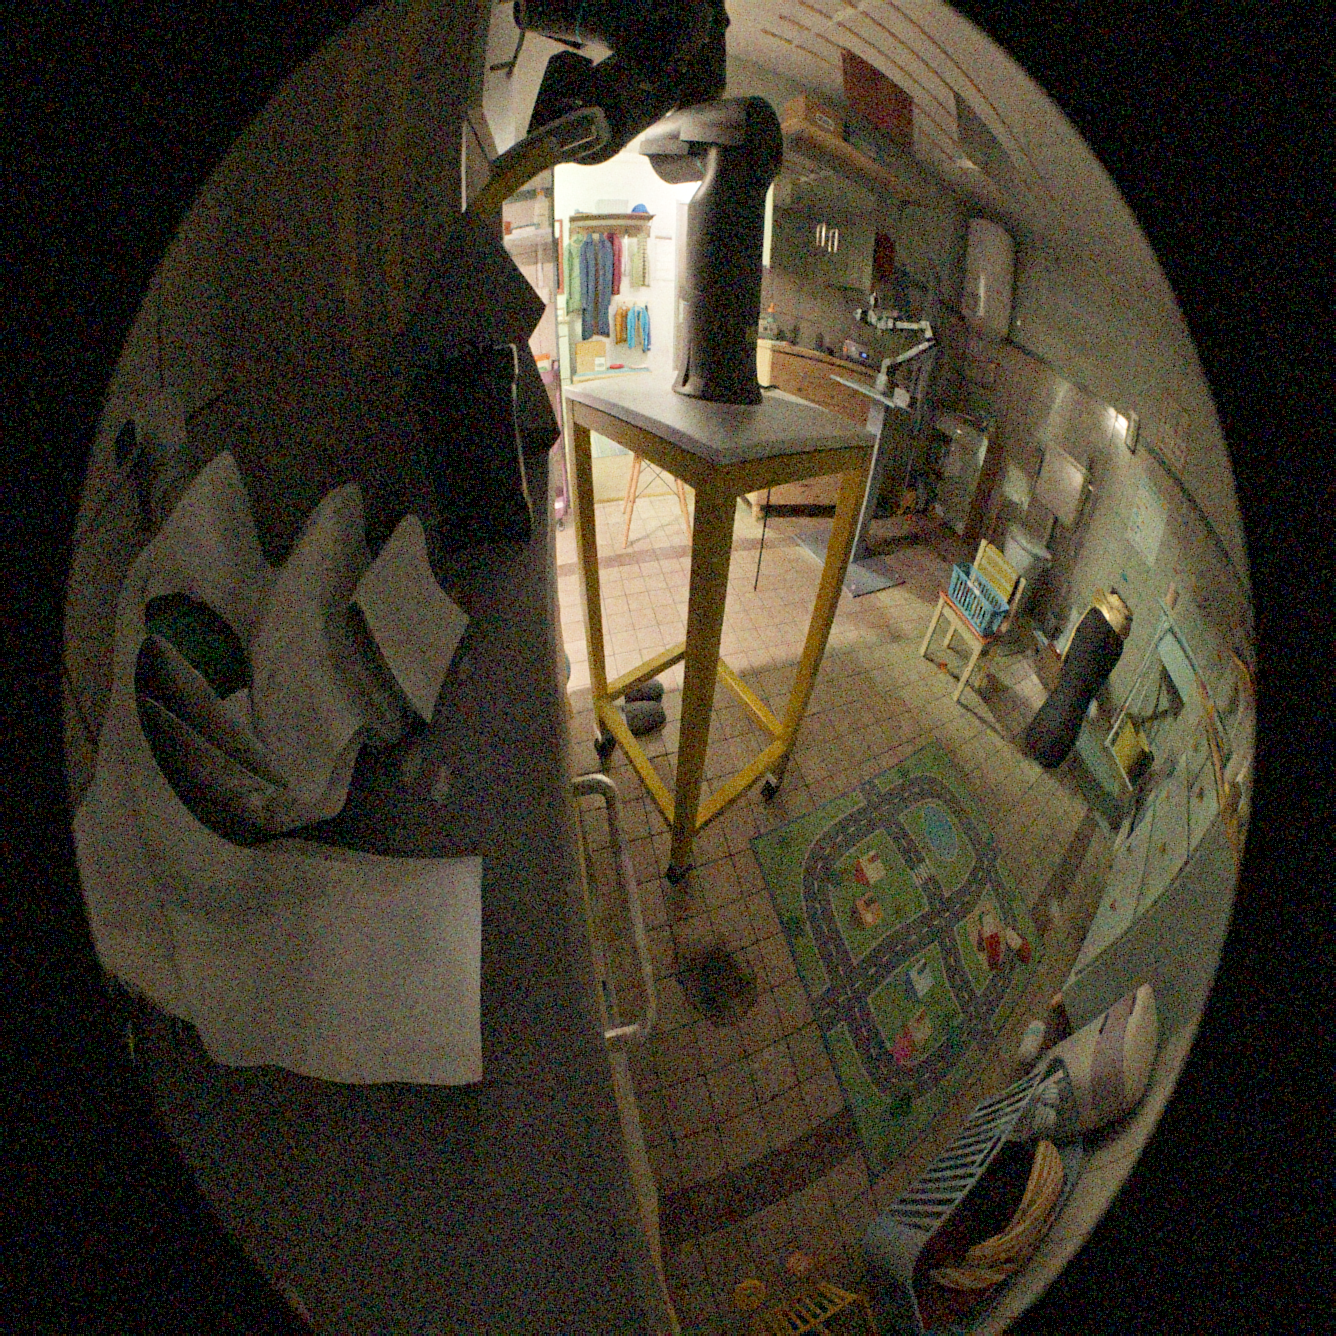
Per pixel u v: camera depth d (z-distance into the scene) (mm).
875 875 919
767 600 1680
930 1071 570
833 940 824
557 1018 75
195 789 51
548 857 100
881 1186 427
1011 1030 552
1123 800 881
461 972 75
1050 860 836
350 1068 52
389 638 106
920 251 1484
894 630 1602
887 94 397
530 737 125
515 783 114
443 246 194
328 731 85
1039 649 1569
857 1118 549
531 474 276
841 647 1505
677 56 131
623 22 92
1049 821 934
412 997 67
